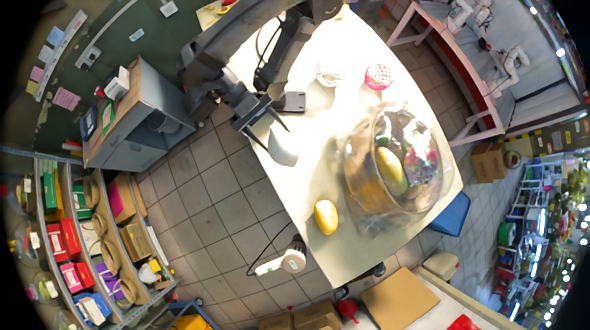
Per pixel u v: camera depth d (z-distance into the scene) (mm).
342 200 514
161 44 717
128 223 1122
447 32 661
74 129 543
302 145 529
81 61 288
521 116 506
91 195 760
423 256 1274
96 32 259
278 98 464
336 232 503
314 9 195
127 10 325
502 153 967
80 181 705
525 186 1280
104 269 597
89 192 746
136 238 1005
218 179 1323
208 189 1313
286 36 278
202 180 1320
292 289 1236
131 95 606
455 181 527
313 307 1180
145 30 536
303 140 531
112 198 1003
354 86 555
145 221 1258
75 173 659
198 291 1201
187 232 1267
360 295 1213
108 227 762
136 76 620
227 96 298
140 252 966
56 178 325
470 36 698
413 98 558
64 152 529
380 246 499
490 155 1104
